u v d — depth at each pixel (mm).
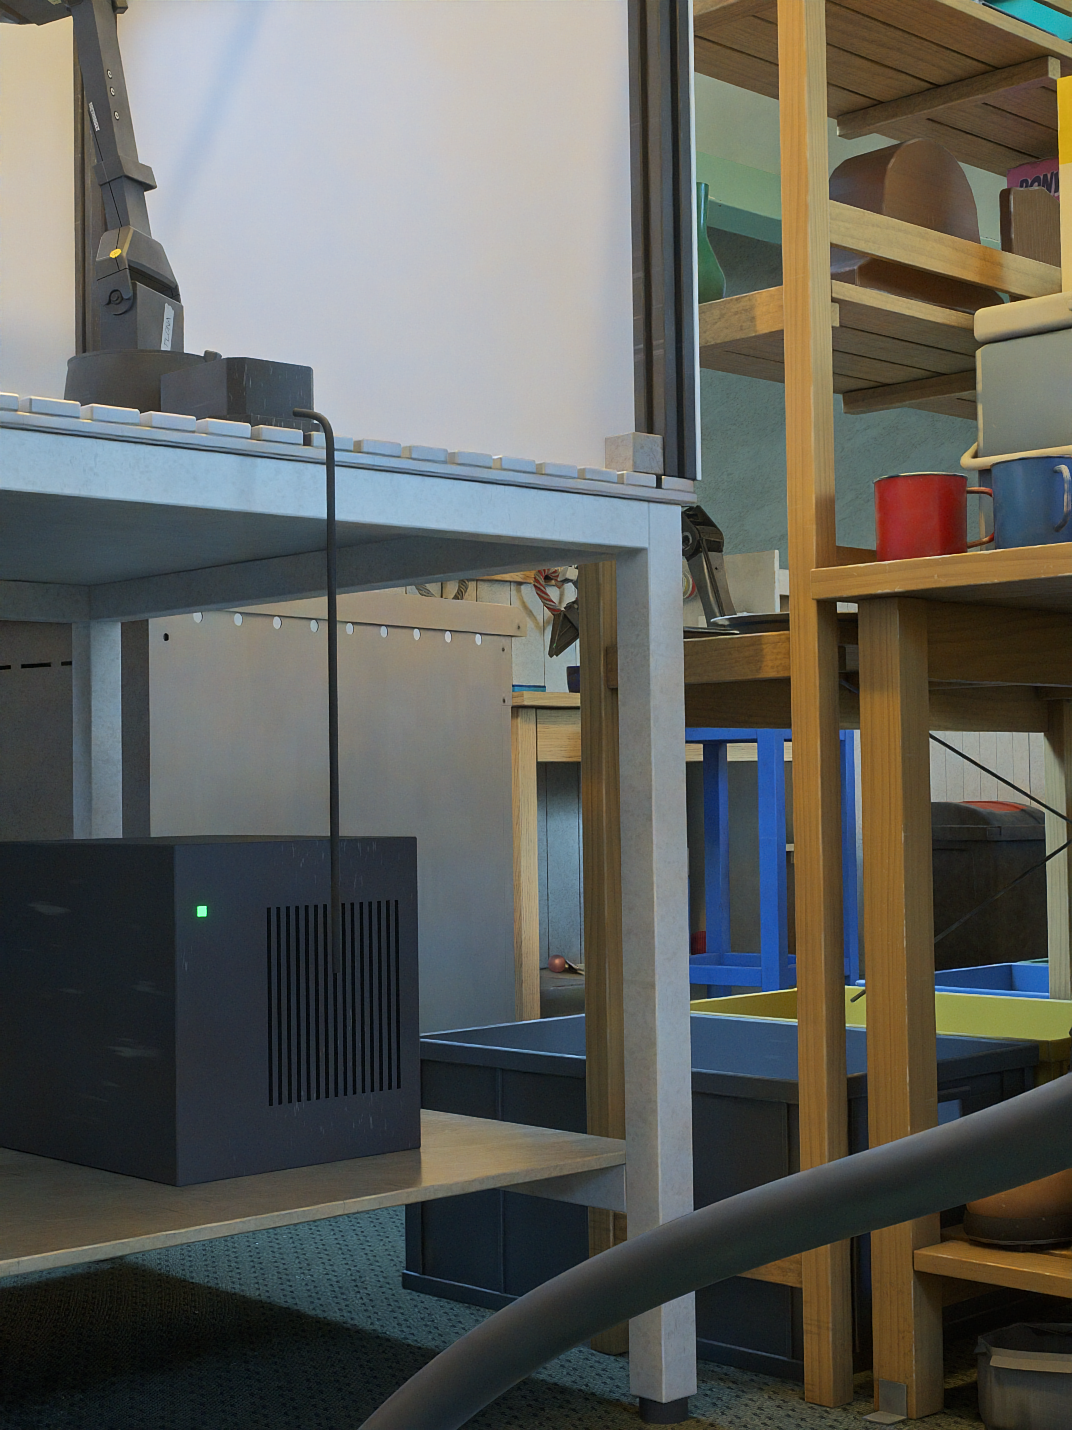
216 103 2497
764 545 5605
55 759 2917
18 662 2963
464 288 2167
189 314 2533
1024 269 2209
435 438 2197
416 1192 1746
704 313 2050
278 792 2978
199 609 2448
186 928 1779
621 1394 1971
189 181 2536
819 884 1934
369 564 2188
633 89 1937
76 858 1888
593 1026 2131
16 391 2590
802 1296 2003
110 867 1847
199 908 1787
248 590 2344
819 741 1938
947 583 1831
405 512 1709
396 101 2252
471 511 1756
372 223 2279
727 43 2225
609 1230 2112
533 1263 2258
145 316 1752
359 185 2296
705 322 2049
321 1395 1983
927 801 1923
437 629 3290
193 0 2536
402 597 3211
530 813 4305
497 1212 2299
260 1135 1822
